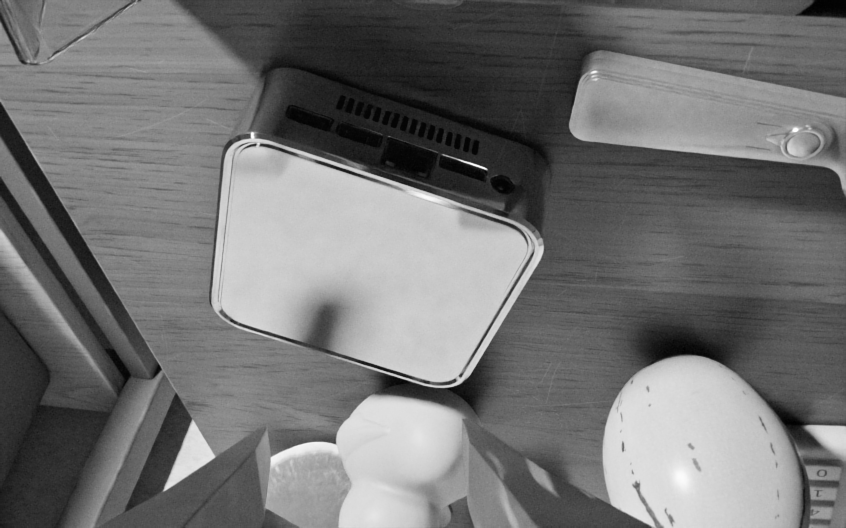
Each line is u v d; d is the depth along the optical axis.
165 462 0.640
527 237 0.248
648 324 0.321
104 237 0.345
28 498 0.634
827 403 0.338
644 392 0.305
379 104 0.255
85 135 0.300
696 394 0.292
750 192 0.262
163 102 0.280
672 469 0.276
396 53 0.247
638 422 0.296
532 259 0.253
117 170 0.311
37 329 0.564
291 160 0.241
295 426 0.442
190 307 0.373
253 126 0.238
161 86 0.275
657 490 0.277
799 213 0.264
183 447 0.648
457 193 0.240
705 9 0.089
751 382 0.337
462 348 0.297
